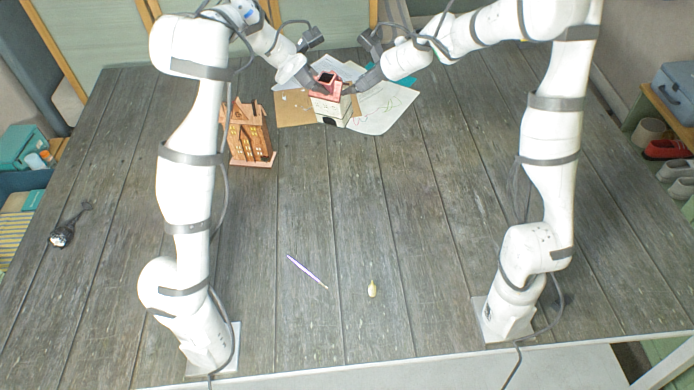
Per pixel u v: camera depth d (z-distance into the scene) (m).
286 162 1.453
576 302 1.094
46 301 1.161
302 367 1.020
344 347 1.046
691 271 1.136
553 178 0.752
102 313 1.131
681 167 2.087
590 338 1.036
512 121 1.535
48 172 1.885
